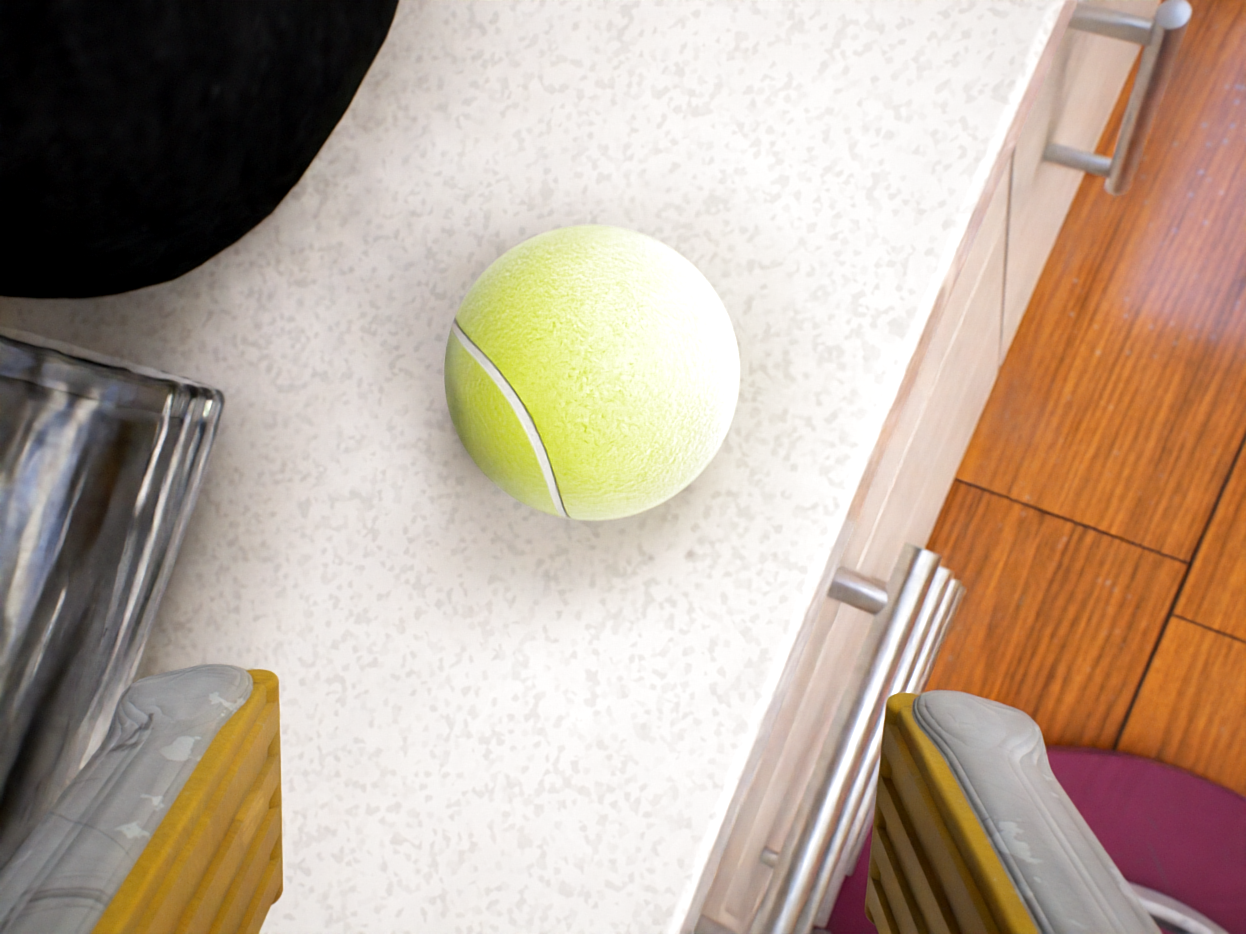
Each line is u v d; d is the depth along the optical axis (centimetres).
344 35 33.7
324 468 34.8
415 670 33.4
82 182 29.6
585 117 33.8
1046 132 65.7
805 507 31.2
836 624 64.6
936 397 67.4
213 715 11.6
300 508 34.8
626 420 26.5
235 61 30.4
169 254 34.4
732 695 31.2
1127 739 108.3
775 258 32.0
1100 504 110.7
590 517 28.7
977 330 74.0
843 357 31.3
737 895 68.6
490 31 34.8
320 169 35.7
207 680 12.1
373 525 34.2
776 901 40.4
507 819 32.4
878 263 31.3
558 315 26.4
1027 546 111.8
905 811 12.1
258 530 35.1
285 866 33.8
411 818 33.0
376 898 33.1
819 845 40.4
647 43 33.5
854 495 31.2
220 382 35.9
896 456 60.8
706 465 29.1
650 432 26.8
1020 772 11.4
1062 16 31.8
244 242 36.1
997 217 60.6
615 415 26.4
